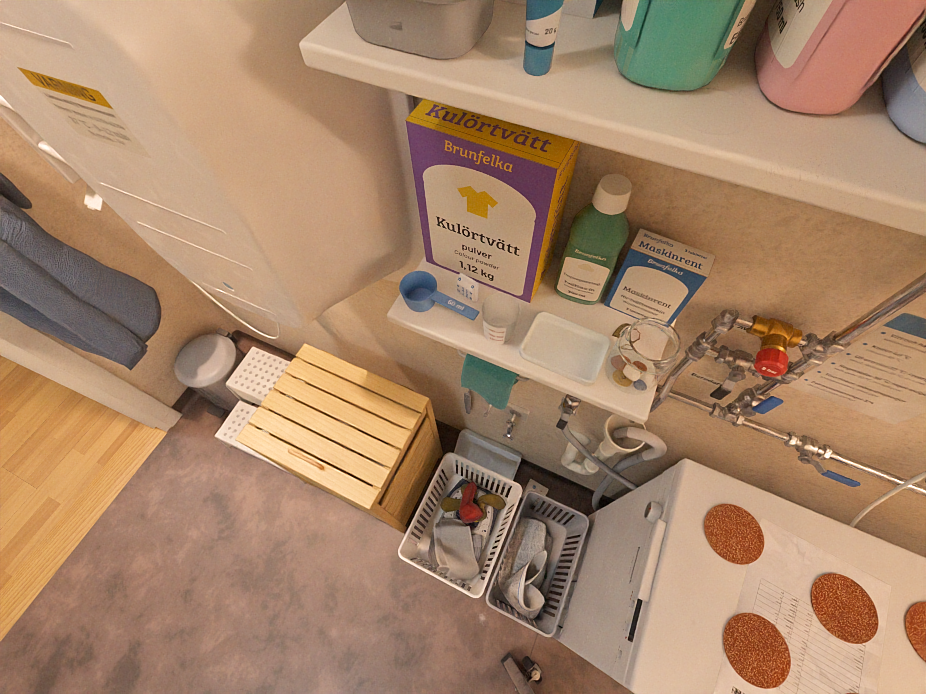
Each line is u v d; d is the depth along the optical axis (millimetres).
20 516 1644
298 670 1402
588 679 1374
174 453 1744
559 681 1373
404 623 1455
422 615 1465
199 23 356
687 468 836
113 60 339
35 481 1704
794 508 799
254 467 1710
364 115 523
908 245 433
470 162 463
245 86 403
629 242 582
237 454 1736
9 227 961
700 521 792
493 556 1375
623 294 580
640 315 596
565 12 314
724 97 266
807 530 781
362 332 1290
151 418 1691
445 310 620
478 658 1406
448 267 645
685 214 512
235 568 1544
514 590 1377
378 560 1546
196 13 352
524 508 1565
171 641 1446
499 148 434
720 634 711
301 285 605
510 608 1427
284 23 399
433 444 1498
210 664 1414
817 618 718
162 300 1547
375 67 295
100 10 317
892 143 243
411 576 1520
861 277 482
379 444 1135
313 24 418
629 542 992
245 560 1556
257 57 398
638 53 256
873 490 808
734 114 258
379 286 1001
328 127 494
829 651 697
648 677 687
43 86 419
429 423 1329
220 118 399
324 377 1228
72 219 1200
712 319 631
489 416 1412
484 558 1538
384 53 297
